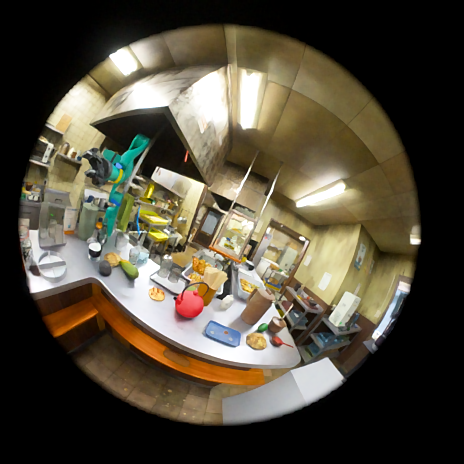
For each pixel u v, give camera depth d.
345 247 1.306
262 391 0.199
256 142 1.154
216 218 5.268
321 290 1.431
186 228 3.702
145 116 1.089
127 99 0.366
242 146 1.350
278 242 5.434
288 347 0.370
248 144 1.256
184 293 0.471
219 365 0.400
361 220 1.014
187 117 0.466
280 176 1.579
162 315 0.386
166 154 1.551
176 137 1.552
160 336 0.295
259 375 0.335
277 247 5.433
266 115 0.722
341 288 1.076
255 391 0.225
